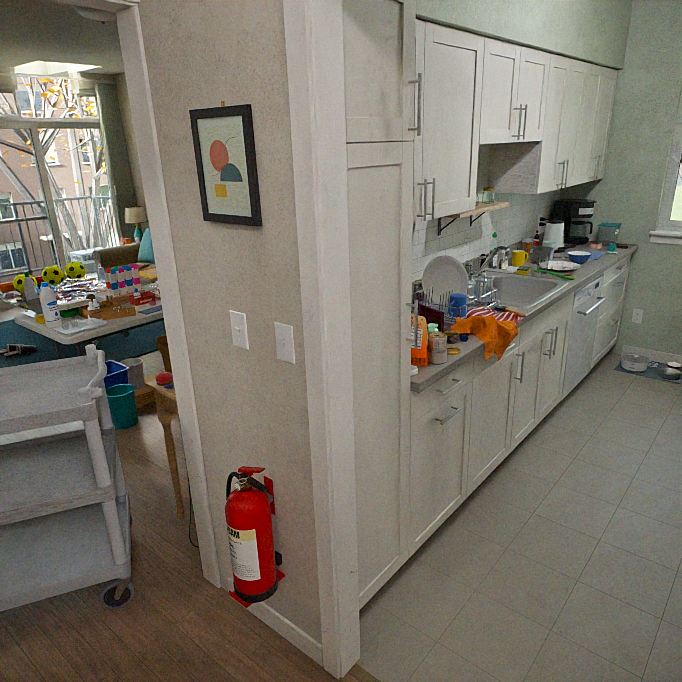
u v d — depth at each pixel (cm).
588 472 294.3
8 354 484.5
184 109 153.1
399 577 227.9
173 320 187.2
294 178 132.0
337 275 140.8
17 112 615.2
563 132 335.3
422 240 294.3
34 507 190.5
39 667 194.4
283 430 167.1
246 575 175.8
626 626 202.4
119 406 349.2
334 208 134.6
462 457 246.1
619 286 393.1
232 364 174.4
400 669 188.7
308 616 189.0
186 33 143.6
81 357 230.0
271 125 133.7
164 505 278.9
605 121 396.5
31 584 206.5
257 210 143.2
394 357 184.2
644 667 187.0
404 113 159.6
